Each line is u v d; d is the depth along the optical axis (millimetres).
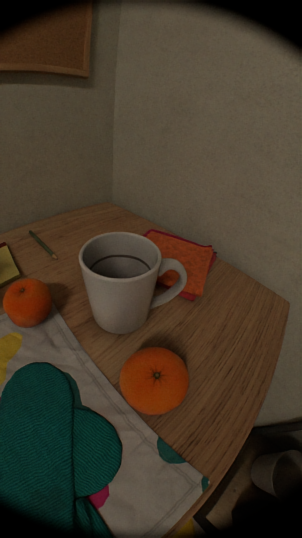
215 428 111
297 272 237
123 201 537
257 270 302
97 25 177
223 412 122
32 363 144
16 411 102
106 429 108
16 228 375
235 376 151
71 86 268
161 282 244
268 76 126
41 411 108
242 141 219
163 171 374
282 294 273
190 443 102
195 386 145
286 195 207
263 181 226
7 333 166
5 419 93
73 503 53
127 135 396
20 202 363
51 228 379
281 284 269
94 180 486
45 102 259
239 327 202
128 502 62
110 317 160
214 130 243
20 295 160
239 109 191
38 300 164
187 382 116
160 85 256
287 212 217
